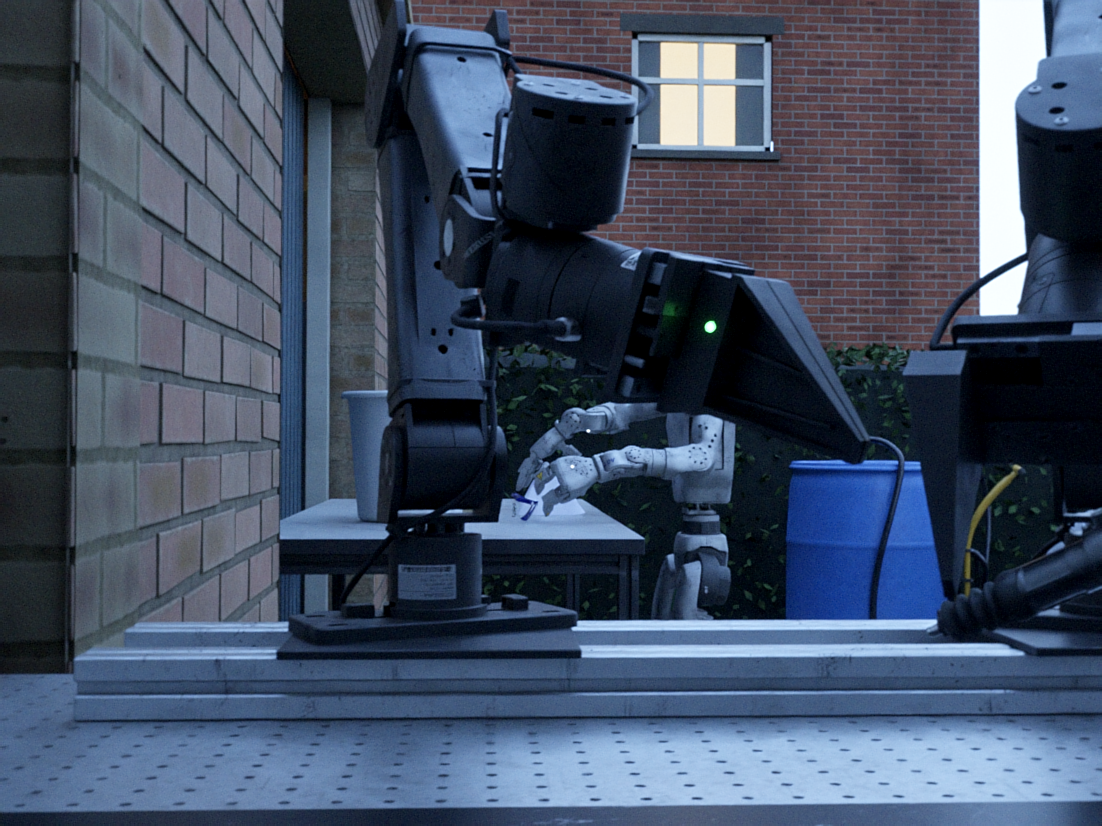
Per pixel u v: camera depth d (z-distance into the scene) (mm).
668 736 812
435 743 791
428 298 920
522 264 674
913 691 875
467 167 777
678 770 730
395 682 863
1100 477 924
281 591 3954
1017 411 616
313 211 4439
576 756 761
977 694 876
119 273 1182
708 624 1012
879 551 4250
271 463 2140
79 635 1065
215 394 1644
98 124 1112
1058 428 612
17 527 1051
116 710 846
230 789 687
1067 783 706
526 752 770
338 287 4504
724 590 3033
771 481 5414
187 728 829
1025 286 649
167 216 1374
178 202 1427
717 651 879
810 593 4384
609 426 3242
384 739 801
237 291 1812
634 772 725
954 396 585
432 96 846
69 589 1048
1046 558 554
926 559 4321
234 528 1780
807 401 618
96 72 1105
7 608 1050
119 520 1186
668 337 620
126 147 1204
